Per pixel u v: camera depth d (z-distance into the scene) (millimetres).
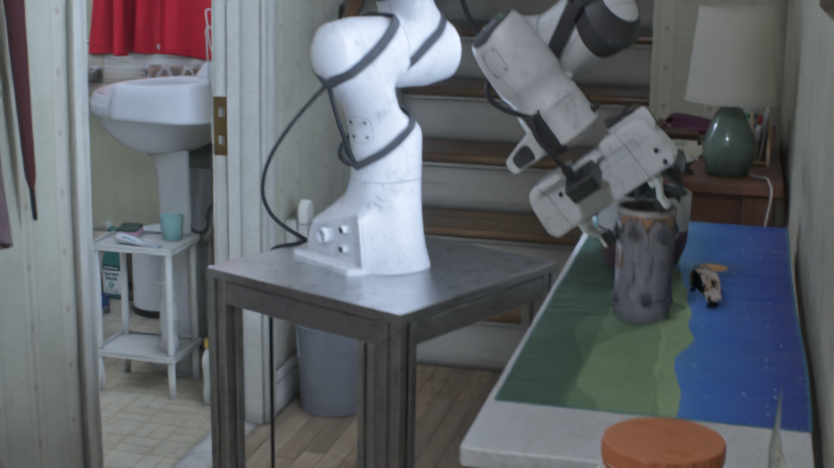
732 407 1406
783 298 1833
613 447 1092
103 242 3657
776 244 2157
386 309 1828
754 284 1907
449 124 4606
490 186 4359
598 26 1623
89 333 2465
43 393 2339
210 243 3972
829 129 1639
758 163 2895
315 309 1906
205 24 4364
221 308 2033
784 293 1860
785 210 2870
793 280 1936
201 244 3984
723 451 1086
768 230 2256
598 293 1849
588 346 1612
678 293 1853
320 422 3524
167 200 3800
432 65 1990
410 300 1874
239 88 3298
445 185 4397
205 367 3606
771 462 846
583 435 1328
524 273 2034
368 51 1908
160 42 4434
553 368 1530
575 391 1454
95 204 4745
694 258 2055
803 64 2436
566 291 1857
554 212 1705
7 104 2151
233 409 2078
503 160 4298
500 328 3929
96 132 4681
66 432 2433
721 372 1520
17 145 2193
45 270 2319
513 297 2023
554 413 1389
